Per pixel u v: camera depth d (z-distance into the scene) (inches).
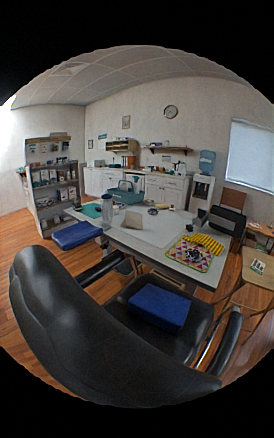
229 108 59.50
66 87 74.37
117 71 62.39
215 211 31.80
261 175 67.24
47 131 117.29
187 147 90.60
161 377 3.49
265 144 56.78
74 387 2.59
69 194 85.45
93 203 49.44
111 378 3.36
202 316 21.97
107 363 4.00
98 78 70.88
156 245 27.56
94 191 147.89
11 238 74.99
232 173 80.28
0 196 101.29
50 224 82.68
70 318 5.67
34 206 69.02
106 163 147.85
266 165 62.30
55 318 5.61
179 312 20.48
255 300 41.91
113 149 121.16
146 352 4.90
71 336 4.85
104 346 4.76
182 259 23.75
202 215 35.13
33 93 58.39
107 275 57.27
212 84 55.62
